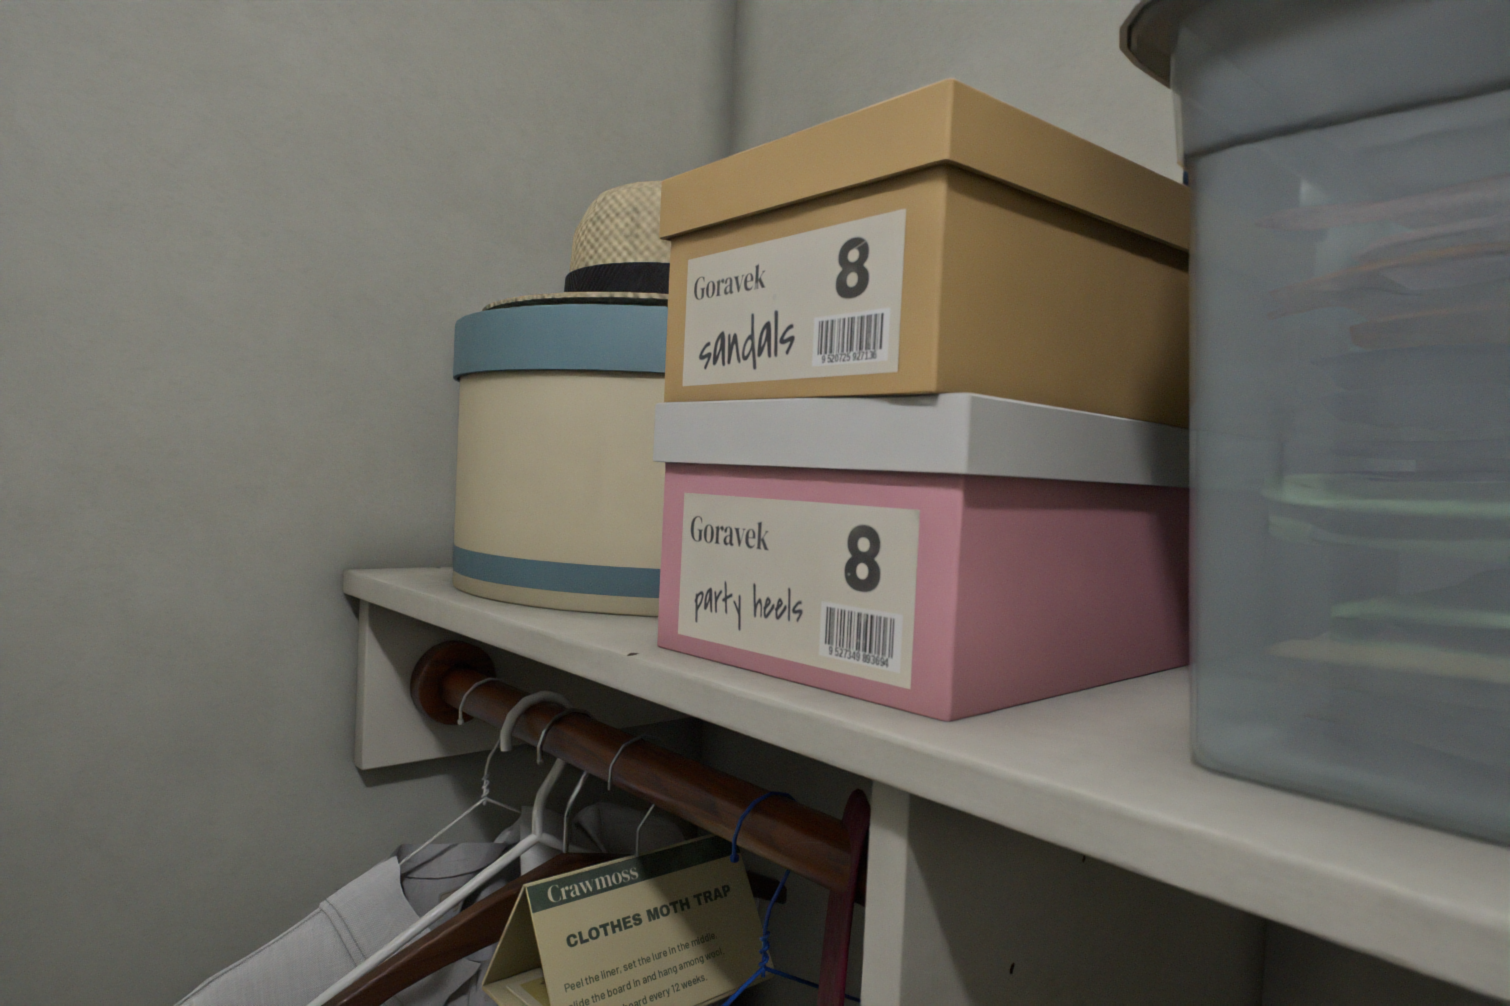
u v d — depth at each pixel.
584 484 0.601
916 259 0.373
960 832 0.383
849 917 0.446
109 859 0.680
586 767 0.630
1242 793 0.300
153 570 0.687
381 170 0.776
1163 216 0.456
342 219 0.759
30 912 0.652
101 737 0.673
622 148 0.923
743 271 0.454
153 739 0.693
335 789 0.780
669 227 0.494
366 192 0.769
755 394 0.446
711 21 0.984
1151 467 0.466
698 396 0.480
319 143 0.744
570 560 0.605
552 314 0.601
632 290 0.656
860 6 0.875
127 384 0.671
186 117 0.685
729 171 0.456
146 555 0.684
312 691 0.764
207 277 0.699
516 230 0.856
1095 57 0.703
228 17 0.699
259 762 0.741
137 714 0.686
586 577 0.602
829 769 0.890
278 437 0.737
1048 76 0.731
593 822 0.823
